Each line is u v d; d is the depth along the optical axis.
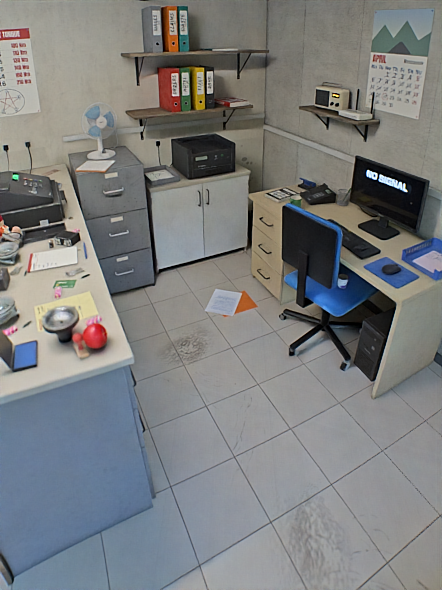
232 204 3.210
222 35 3.057
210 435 1.819
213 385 2.115
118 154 2.801
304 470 1.640
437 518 1.428
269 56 3.252
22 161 2.713
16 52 2.427
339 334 2.479
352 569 1.286
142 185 2.629
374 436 1.781
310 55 2.771
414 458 1.662
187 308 2.754
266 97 3.427
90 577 1.269
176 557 1.327
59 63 2.585
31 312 1.278
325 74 2.671
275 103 3.317
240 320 2.631
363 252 2.015
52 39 2.504
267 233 2.724
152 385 2.110
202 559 1.321
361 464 1.652
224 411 1.952
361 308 2.718
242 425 1.872
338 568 1.290
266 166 3.660
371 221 2.354
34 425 1.055
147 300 2.835
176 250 3.124
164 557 1.327
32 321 1.235
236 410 1.957
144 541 1.374
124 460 1.294
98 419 1.161
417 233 2.206
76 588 1.242
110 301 1.347
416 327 1.879
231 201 3.194
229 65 3.186
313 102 2.856
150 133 3.098
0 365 1.050
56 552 1.324
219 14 2.977
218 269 3.220
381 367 1.889
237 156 3.560
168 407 1.974
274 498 1.527
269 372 2.199
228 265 3.276
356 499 1.509
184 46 2.663
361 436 1.786
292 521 1.439
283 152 3.355
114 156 2.756
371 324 2.050
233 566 1.301
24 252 1.651
